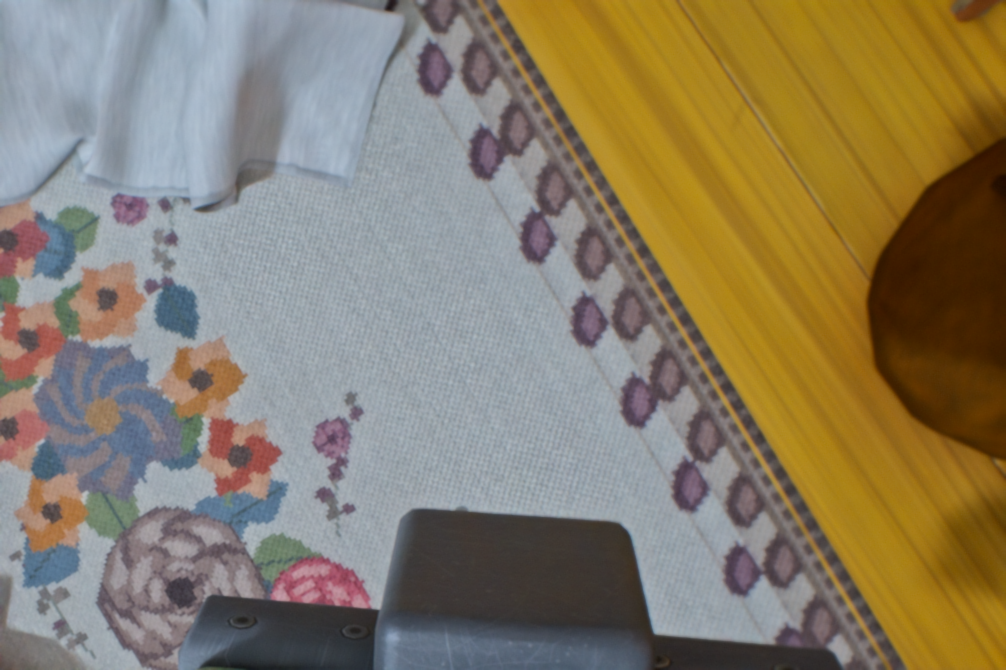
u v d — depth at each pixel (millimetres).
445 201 474
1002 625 450
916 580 455
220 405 501
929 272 397
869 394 451
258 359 496
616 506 473
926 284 398
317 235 485
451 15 466
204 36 447
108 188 492
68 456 517
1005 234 376
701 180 455
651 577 473
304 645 165
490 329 475
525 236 469
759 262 454
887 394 450
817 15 441
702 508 466
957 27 432
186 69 487
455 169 472
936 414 404
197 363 501
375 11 448
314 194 484
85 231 505
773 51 445
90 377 512
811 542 461
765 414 459
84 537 520
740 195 453
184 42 487
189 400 504
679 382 463
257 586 506
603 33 457
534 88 464
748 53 447
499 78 465
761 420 460
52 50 481
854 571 459
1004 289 375
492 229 471
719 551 467
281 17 435
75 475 518
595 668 124
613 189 462
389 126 475
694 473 465
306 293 489
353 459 492
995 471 445
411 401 485
